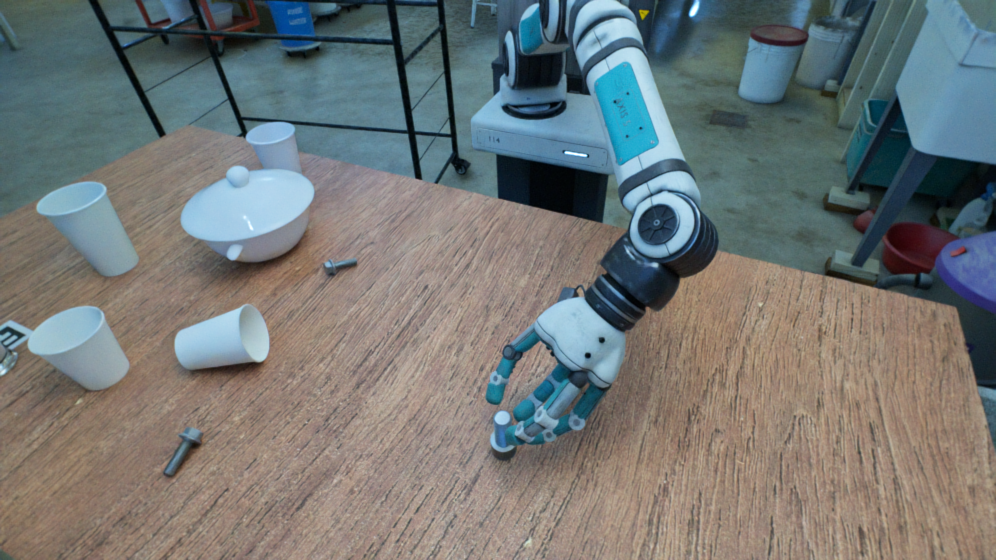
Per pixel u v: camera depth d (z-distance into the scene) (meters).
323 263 0.815
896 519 0.520
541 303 0.765
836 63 3.132
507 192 1.435
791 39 2.886
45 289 0.819
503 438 0.557
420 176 2.071
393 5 1.645
